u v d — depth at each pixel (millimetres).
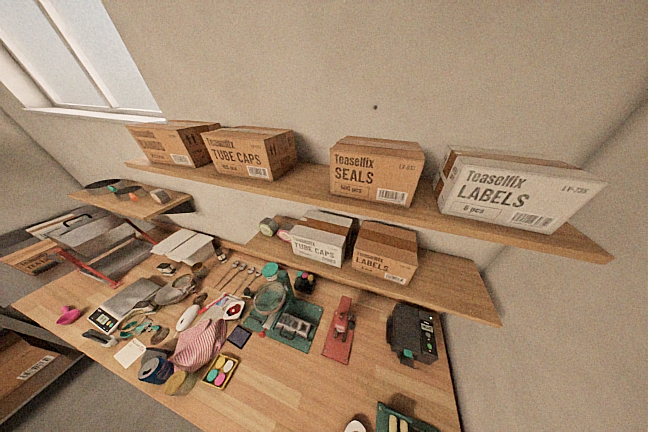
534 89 347
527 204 295
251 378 656
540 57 322
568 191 266
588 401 311
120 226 961
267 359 704
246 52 466
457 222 336
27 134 1144
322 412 592
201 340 719
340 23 377
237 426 561
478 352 597
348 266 593
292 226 665
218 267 1061
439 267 602
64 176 1306
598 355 310
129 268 1026
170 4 455
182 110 645
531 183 276
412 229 642
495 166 285
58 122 951
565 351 358
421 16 336
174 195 949
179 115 663
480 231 315
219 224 1070
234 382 646
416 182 333
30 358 1055
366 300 920
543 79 336
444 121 422
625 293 292
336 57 414
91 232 878
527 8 295
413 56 372
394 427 537
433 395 634
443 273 582
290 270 1060
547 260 428
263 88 508
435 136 446
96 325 770
